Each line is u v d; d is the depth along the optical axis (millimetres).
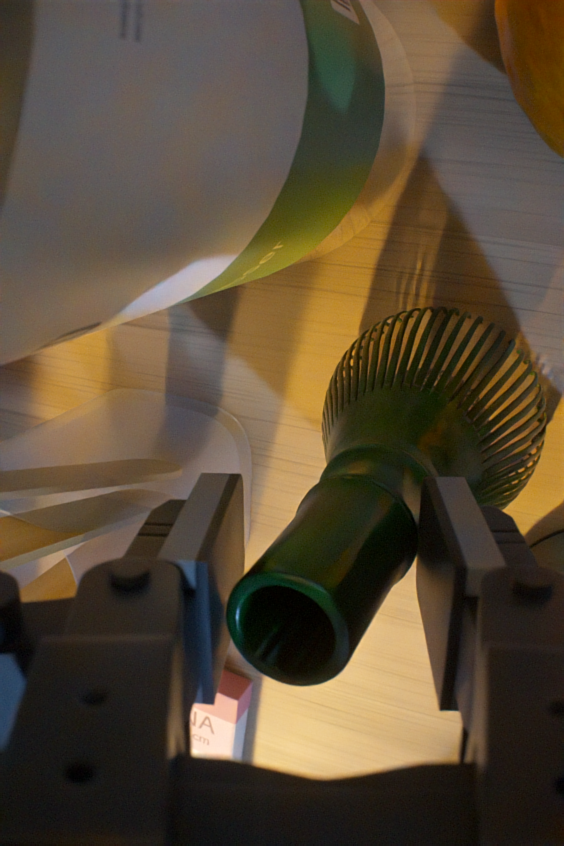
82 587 81
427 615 111
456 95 170
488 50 163
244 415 223
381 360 164
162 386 232
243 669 255
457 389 162
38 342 89
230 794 51
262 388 218
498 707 51
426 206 182
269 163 103
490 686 54
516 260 177
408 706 231
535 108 126
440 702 93
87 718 51
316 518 114
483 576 88
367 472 130
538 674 55
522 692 53
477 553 91
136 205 79
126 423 243
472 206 177
